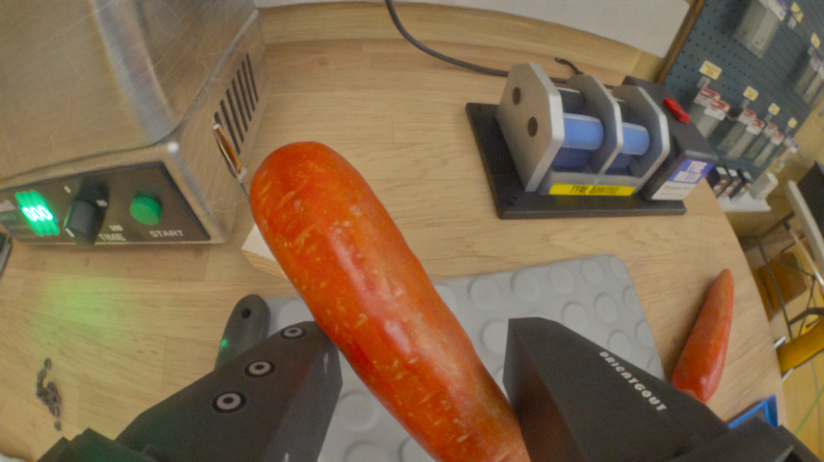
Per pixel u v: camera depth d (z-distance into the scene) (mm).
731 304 182
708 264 243
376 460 144
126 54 82
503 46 403
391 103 305
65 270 170
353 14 348
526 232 239
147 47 90
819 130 524
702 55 378
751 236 1282
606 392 59
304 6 327
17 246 165
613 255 230
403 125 289
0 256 146
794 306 1217
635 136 227
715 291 201
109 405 129
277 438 51
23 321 133
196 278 191
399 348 79
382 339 80
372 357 81
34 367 118
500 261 223
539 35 387
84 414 118
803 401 805
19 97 65
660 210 259
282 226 89
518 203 240
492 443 74
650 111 226
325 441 147
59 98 79
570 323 197
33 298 147
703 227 269
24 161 94
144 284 181
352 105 298
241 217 221
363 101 303
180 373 155
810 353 143
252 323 163
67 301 157
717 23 317
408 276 89
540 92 210
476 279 209
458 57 372
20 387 101
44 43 56
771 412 144
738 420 141
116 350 151
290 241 88
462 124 298
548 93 200
